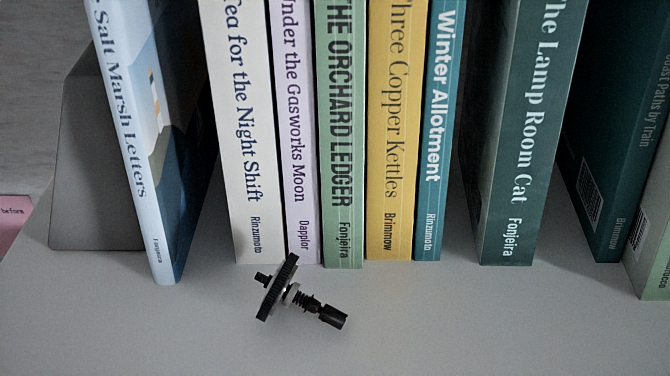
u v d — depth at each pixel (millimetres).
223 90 367
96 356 386
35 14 520
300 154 390
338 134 376
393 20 344
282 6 337
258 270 438
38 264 447
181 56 432
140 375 375
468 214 478
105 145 401
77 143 401
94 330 401
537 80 357
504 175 394
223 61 356
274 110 377
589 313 404
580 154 468
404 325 399
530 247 426
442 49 352
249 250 436
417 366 376
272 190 406
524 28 340
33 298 423
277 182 403
